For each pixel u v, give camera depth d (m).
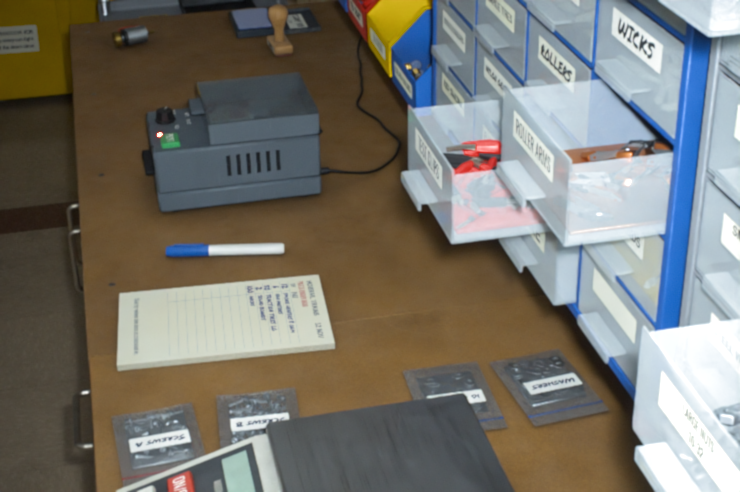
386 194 1.583
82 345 2.964
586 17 0.855
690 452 0.538
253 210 1.552
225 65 1.993
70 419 2.711
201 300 1.354
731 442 0.543
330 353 1.272
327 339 1.282
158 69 1.983
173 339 1.288
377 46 1.429
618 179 0.762
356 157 1.681
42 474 2.550
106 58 2.031
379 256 1.444
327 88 1.899
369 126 1.771
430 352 1.270
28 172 3.804
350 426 1.028
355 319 1.327
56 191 3.686
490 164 0.901
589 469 1.104
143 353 1.267
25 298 3.157
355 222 1.519
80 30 2.154
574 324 1.310
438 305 1.348
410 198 1.572
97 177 1.643
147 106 1.851
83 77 1.959
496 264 1.423
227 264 1.435
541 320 1.318
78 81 1.945
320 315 1.323
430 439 1.011
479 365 1.248
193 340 1.286
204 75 1.956
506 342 1.283
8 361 2.911
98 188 1.614
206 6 2.760
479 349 1.273
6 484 2.525
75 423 1.365
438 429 1.022
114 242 1.486
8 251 3.373
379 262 1.432
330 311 1.342
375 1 1.469
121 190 1.608
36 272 3.271
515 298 1.359
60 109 4.232
